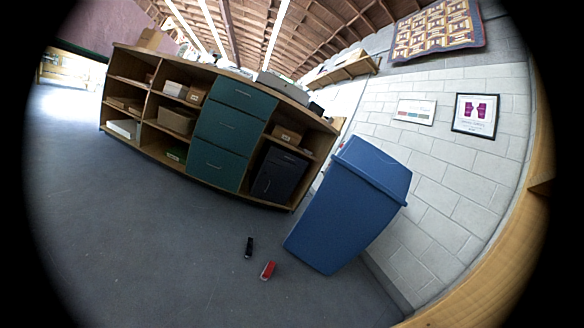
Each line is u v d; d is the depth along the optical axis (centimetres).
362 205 53.3
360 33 178.6
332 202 61.0
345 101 207.0
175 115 63.0
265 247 68.8
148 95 43.0
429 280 24.8
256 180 97.7
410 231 58.6
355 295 44.2
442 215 38.7
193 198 71.0
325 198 62.7
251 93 70.3
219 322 15.9
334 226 59.8
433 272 25.8
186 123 69.3
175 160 77.2
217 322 15.6
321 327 23.3
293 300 37.2
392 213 44.5
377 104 134.1
